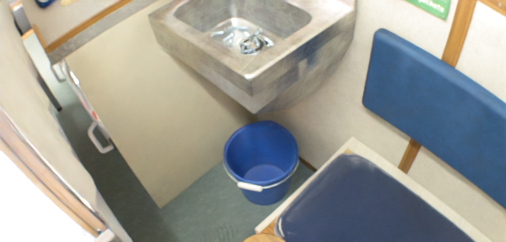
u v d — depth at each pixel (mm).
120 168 1594
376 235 799
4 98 290
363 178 911
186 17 868
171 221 1393
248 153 1446
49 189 365
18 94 335
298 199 901
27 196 534
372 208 849
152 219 1405
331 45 766
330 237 815
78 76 819
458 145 681
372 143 1036
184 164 1381
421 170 912
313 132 1284
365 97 864
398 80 733
